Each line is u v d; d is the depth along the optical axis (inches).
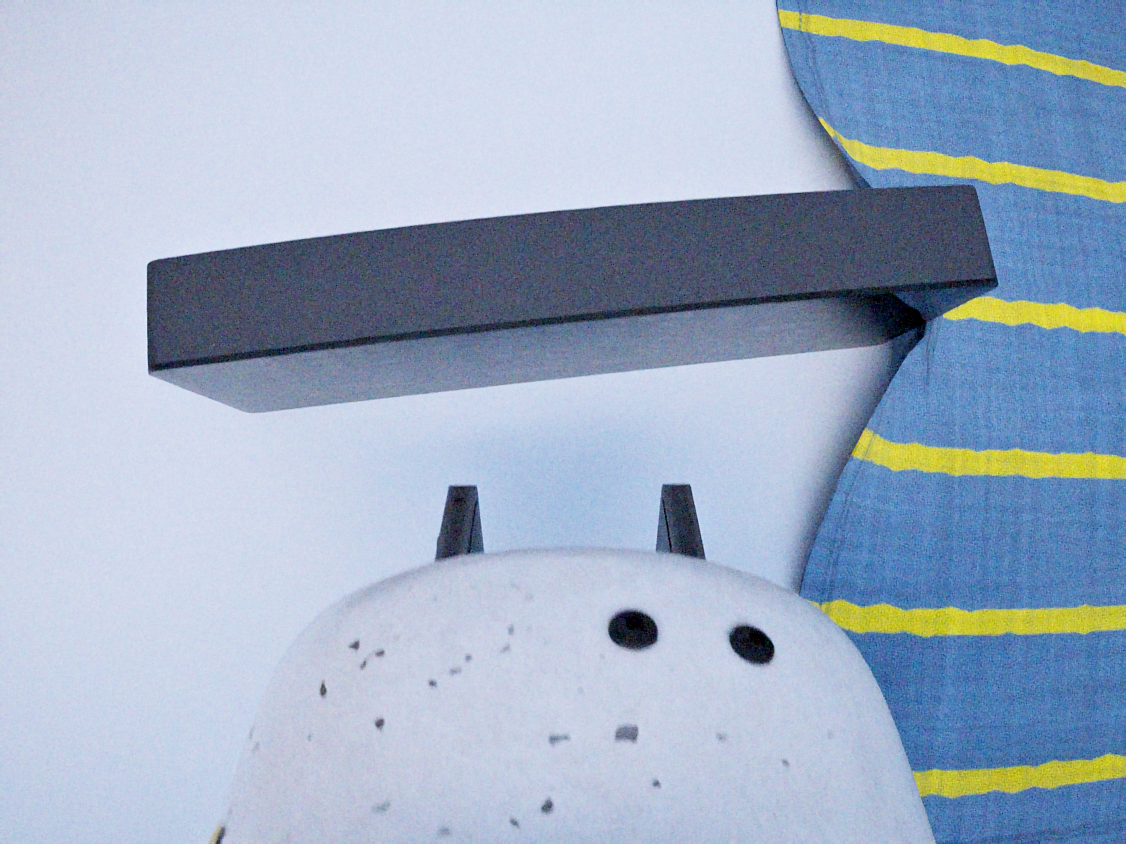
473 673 2.47
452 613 2.73
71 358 7.83
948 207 5.99
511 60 8.58
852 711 2.62
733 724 2.34
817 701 2.55
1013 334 8.40
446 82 8.49
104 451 7.72
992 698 7.81
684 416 8.11
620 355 7.17
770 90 8.70
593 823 2.00
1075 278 8.56
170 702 7.40
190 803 7.26
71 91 8.26
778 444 8.12
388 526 7.78
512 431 7.99
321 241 5.66
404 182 8.30
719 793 2.12
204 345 5.51
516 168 8.39
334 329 5.58
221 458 7.78
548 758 2.18
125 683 7.40
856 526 7.86
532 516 7.88
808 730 2.41
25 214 8.02
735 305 5.77
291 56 8.45
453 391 8.01
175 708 7.40
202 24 8.46
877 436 7.71
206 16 8.48
